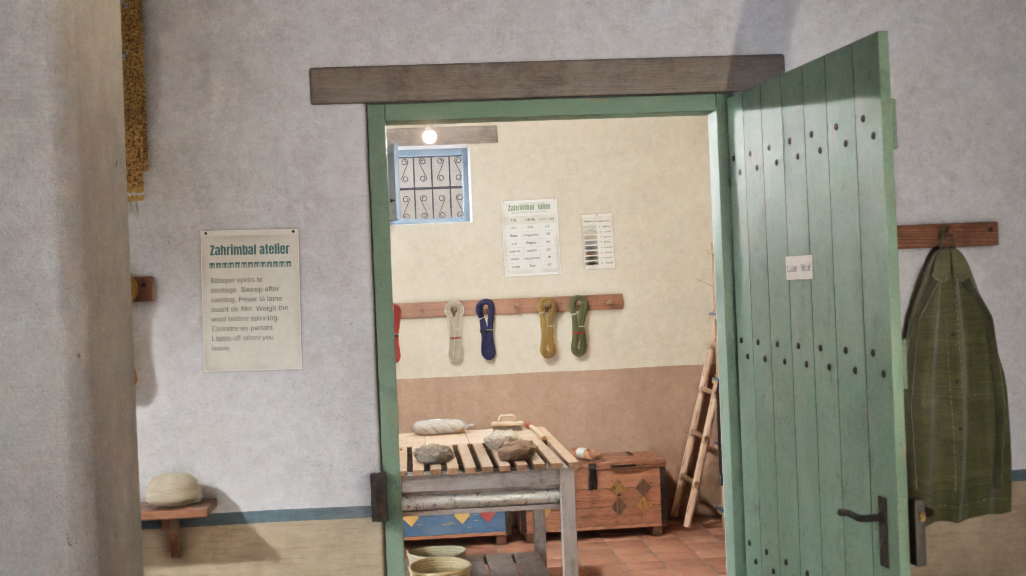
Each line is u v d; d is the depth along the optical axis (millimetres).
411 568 5894
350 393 3893
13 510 1526
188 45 3859
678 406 8974
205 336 3857
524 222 8895
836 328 3218
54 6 1535
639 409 8954
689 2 3968
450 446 6475
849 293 3135
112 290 1688
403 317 8815
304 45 3884
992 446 3948
